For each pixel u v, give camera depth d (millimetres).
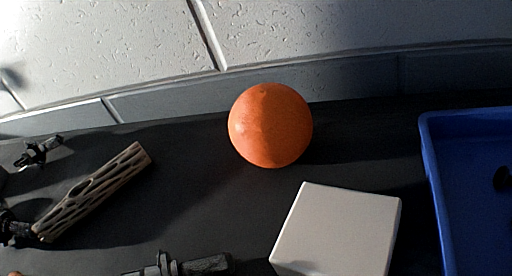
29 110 504
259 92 262
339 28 309
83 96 451
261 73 369
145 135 397
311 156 296
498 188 205
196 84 398
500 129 235
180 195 308
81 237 304
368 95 363
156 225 289
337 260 191
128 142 398
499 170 210
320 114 332
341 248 196
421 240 210
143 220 298
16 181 422
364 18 295
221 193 295
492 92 288
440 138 256
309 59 343
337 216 213
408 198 236
